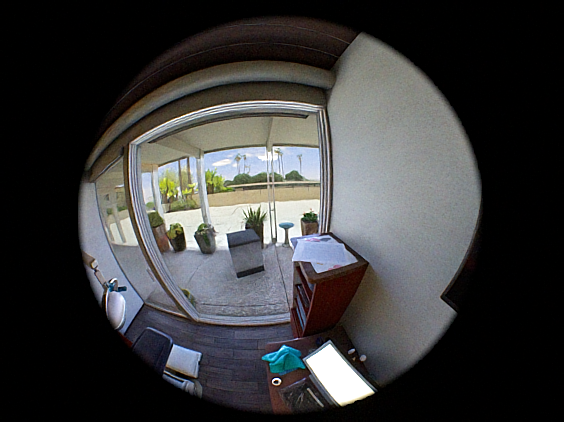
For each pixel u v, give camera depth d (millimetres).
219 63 279
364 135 400
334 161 703
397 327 194
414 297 184
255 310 1467
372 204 445
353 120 430
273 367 329
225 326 1119
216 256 2913
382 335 244
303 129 2187
